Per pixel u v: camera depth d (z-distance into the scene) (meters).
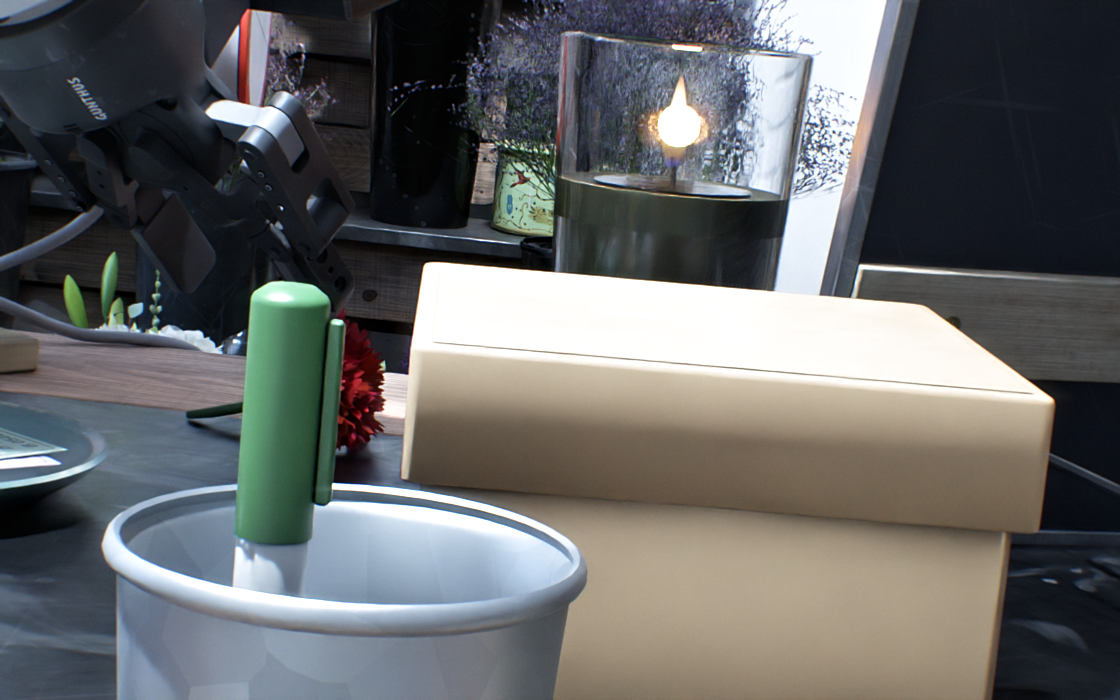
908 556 0.488
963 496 0.482
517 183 3.244
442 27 3.170
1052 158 0.776
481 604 0.367
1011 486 0.482
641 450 0.477
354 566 0.440
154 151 0.778
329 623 0.358
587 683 0.490
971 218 0.779
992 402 0.479
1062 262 0.796
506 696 0.379
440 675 0.368
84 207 0.854
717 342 0.512
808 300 0.599
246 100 0.933
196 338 2.816
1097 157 0.780
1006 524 0.483
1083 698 0.657
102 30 0.730
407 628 0.361
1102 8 0.756
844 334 0.543
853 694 0.493
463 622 0.365
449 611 0.364
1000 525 0.483
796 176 3.716
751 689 0.491
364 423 0.894
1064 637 0.720
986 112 0.762
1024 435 0.480
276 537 0.375
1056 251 0.793
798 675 0.491
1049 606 0.756
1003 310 0.792
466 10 3.176
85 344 1.069
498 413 0.474
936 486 0.481
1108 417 0.830
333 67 3.480
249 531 0.375
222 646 0.365
